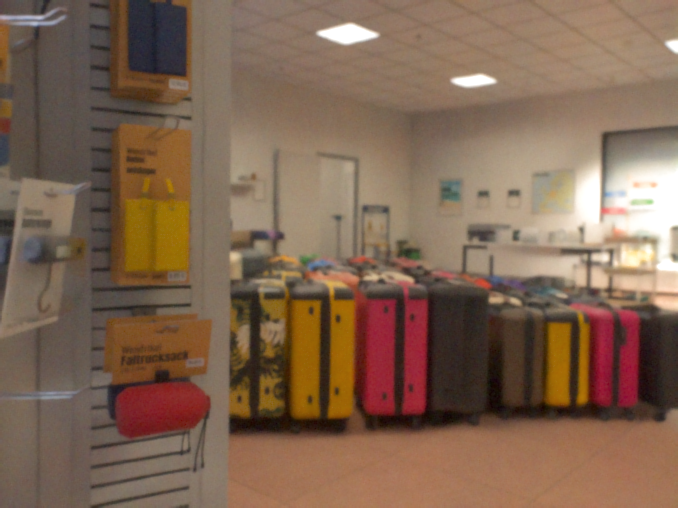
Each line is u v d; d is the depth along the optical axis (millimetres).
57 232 825
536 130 10722
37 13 955
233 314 2691
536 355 2975
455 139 11777
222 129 1098
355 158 11177
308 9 6537
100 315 1015
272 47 7955
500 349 3004
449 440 2704
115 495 1040
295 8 6519
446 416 3042
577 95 10252
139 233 941
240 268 3497
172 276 976
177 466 1087
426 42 7645
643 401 3106
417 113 12335
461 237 11734
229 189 1109
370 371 2776
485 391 2872
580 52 8027
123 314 1032
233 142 9081
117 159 965
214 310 1106
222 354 1116
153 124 1042
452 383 2845
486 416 3055
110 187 1014
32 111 950
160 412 877
